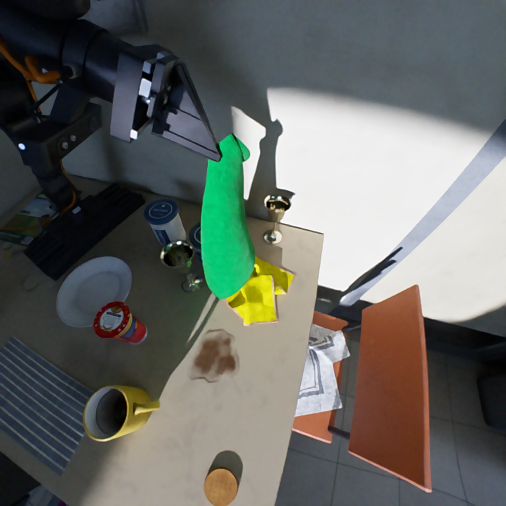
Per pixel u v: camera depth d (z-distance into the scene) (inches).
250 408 14.03
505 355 34.36
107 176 30.03
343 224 22.92
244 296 17.95
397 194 17.99
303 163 18.89
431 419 33.45
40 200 27.95
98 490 10.46
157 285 20.11
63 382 14.27
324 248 27.10
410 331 16.15
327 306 39.93
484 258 21.95
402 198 18.10
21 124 11.90
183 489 10.88
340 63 12.26
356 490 27.65
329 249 26.93
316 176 19.48
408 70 11.21
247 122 17.53
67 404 13.35
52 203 18.86
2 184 27.62
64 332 16.80
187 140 8.43
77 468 11.04
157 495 10.58
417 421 11.79
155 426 13.07
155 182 27.65
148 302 18.98
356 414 17.57
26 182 31.06
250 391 14.73
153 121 8.11
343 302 36.70
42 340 16.19
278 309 18.83
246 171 21.66
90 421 10.66
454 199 16.28
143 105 6.72
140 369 15.40
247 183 22.87
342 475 29.11
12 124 11.36
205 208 11.35
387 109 13.35
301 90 14.31
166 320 17.98
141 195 26.54
